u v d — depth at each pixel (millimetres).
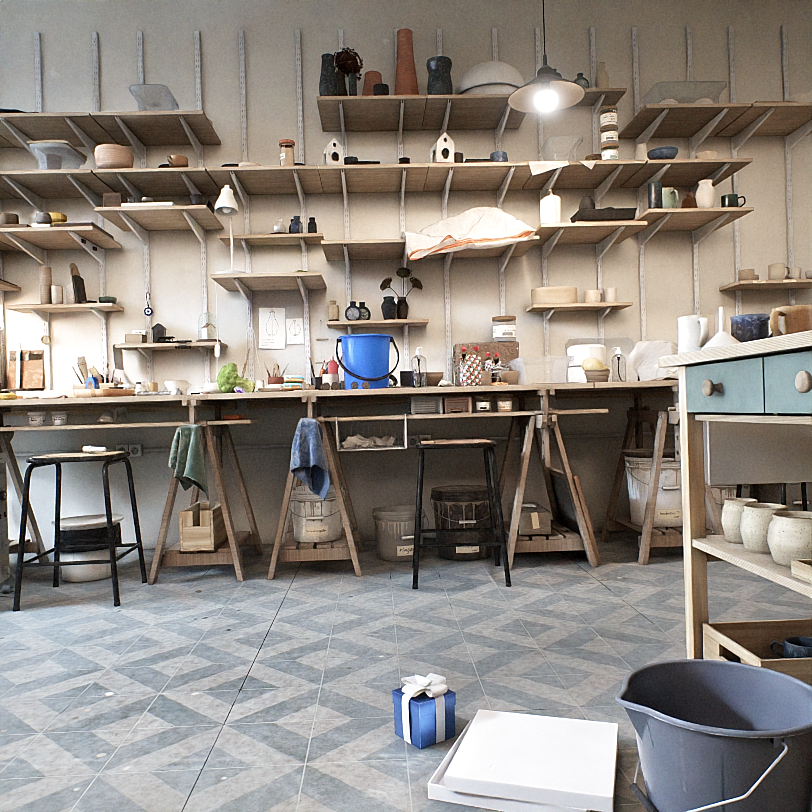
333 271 4158
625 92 4032
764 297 4261
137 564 3687
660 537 3403
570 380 3974
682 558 3443
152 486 4118
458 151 4187
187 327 4125
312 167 3705
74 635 2517
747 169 4256
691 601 1694
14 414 4052
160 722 1784
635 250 4230
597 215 3790
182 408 4090
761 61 4259
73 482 4100
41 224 3670
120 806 1405
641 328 4221
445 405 3412
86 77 4100
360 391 3312
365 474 4167
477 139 4191
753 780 1055
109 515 2909
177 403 4089
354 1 4162
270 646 2336
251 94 4138
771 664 1431
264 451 4143
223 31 4131
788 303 4267
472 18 4189
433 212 4181
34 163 4089
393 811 1359
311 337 4154
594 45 4202
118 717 1821
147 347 3945
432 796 1397
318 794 1427
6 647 2408
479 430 4194
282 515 3295
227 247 4134
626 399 4229
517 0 4200
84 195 3882
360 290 4165
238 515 4138
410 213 4176
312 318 4154
